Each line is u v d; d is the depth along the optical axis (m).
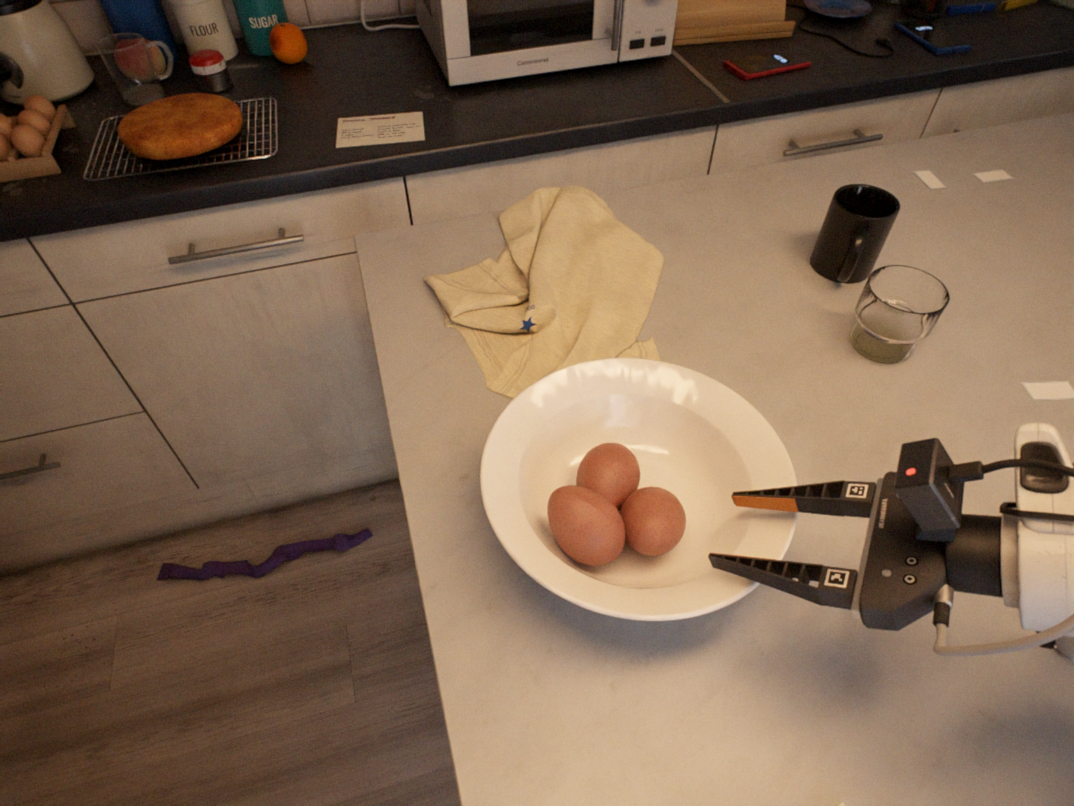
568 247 0.945
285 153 1.124
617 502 0.610
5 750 1.361
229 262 1.188
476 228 0.987
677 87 1.266
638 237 0.937
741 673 0.560
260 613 1.546
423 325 0.849
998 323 0.836
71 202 1.035
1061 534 0.392
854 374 0.782
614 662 0.567
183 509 1.638
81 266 1.117
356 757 1.343
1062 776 0.506
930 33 1.393
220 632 1.517
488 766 0.516
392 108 1.227
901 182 1.052
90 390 1.300
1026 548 0.399
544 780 0.509
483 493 0.582
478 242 0.964
